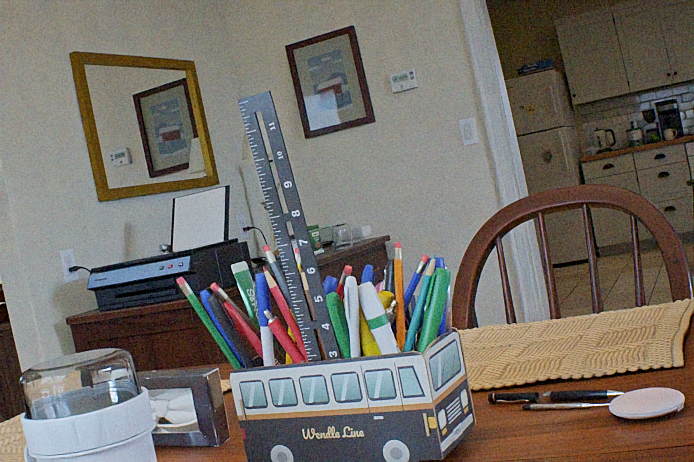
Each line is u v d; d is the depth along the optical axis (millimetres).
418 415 700
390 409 713
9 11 2939
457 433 733
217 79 4075
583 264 7128
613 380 839
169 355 2677
